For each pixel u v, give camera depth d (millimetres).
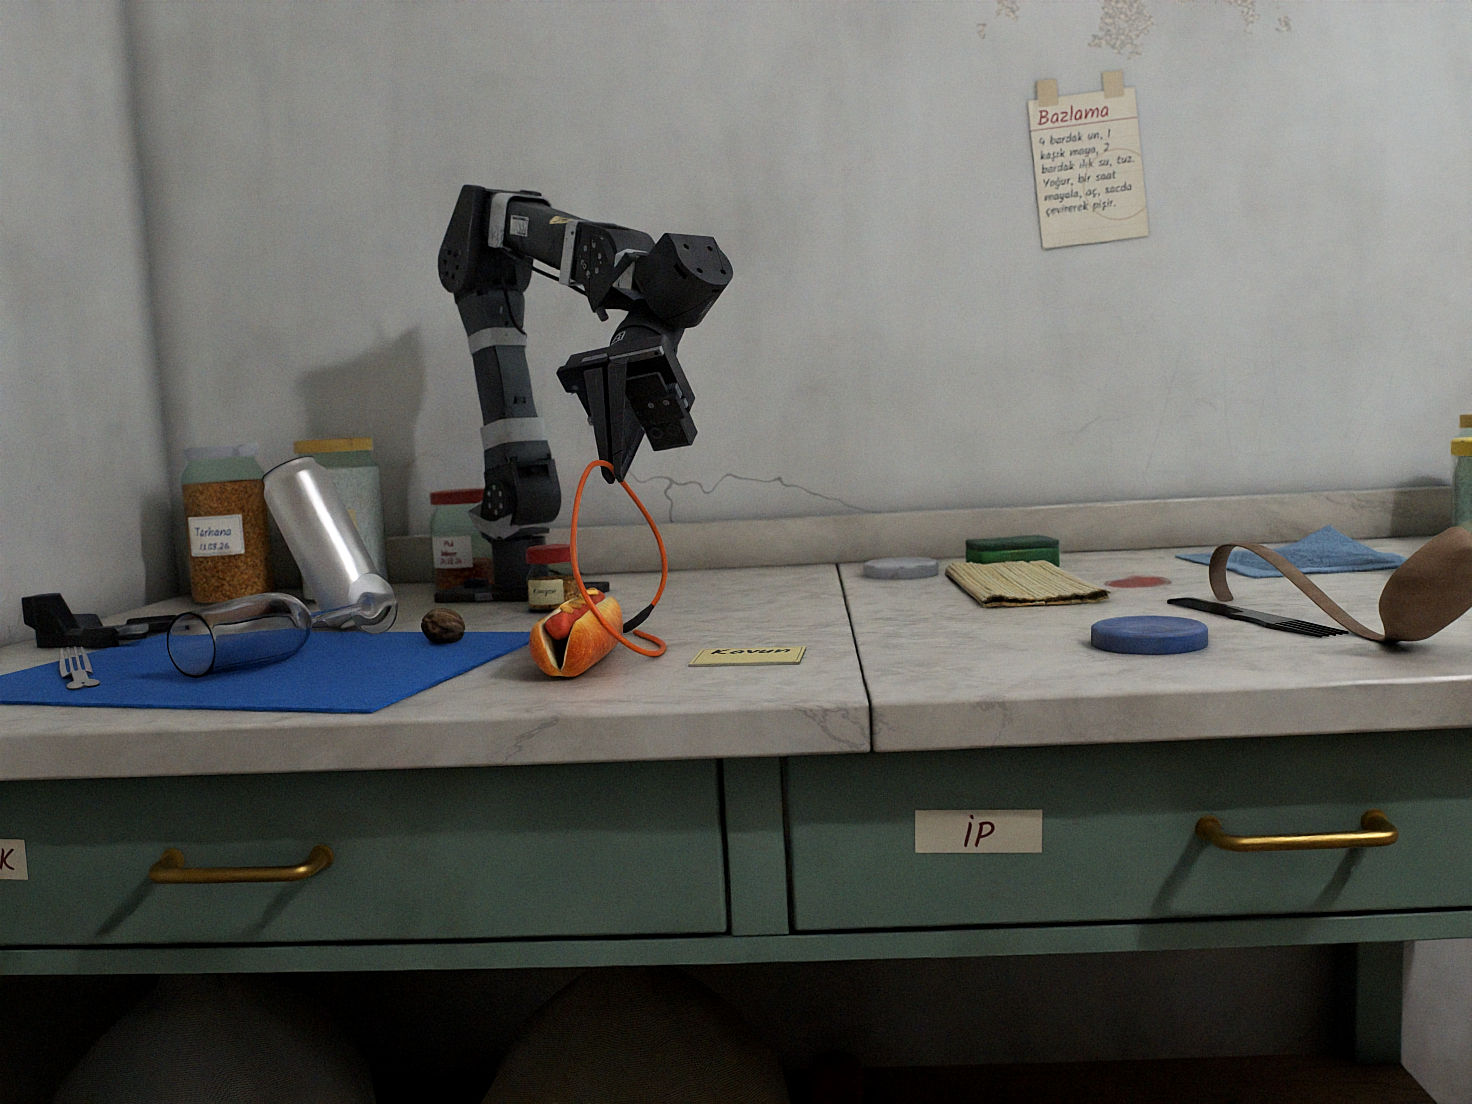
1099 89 1449
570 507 1540
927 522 1494
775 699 793
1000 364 1491
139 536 1491
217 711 844
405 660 986
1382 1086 1423
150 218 1532
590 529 1520
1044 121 1455
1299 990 1552
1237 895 801
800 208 1485
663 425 1132
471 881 831
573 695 838
